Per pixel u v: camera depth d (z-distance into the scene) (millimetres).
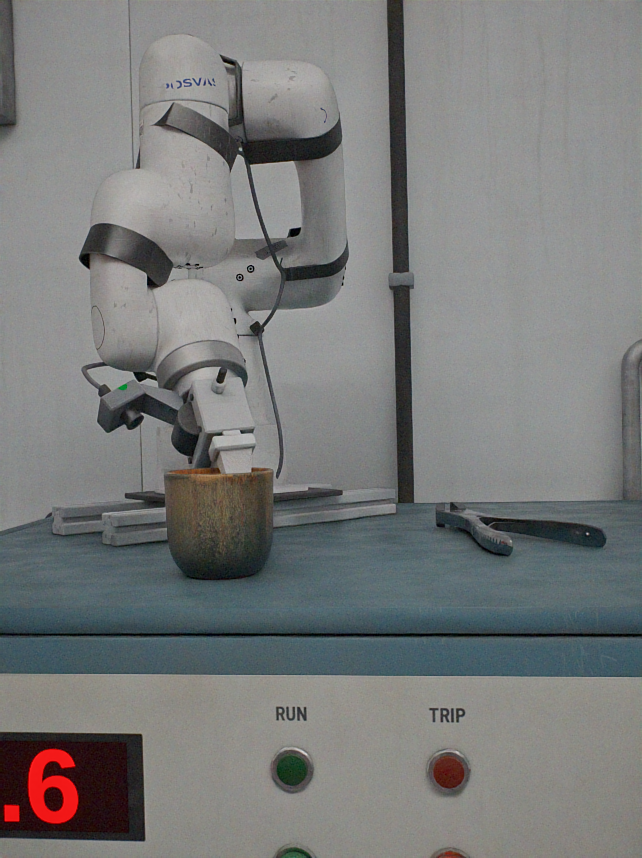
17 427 1411
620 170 1311
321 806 624
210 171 834
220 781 630
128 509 1063
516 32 1322
